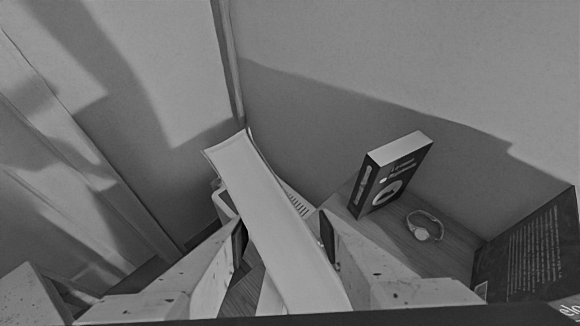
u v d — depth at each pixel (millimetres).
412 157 421
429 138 425
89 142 662
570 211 296
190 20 685
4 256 767
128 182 827
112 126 694
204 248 90
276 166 1014
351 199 501
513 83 341
